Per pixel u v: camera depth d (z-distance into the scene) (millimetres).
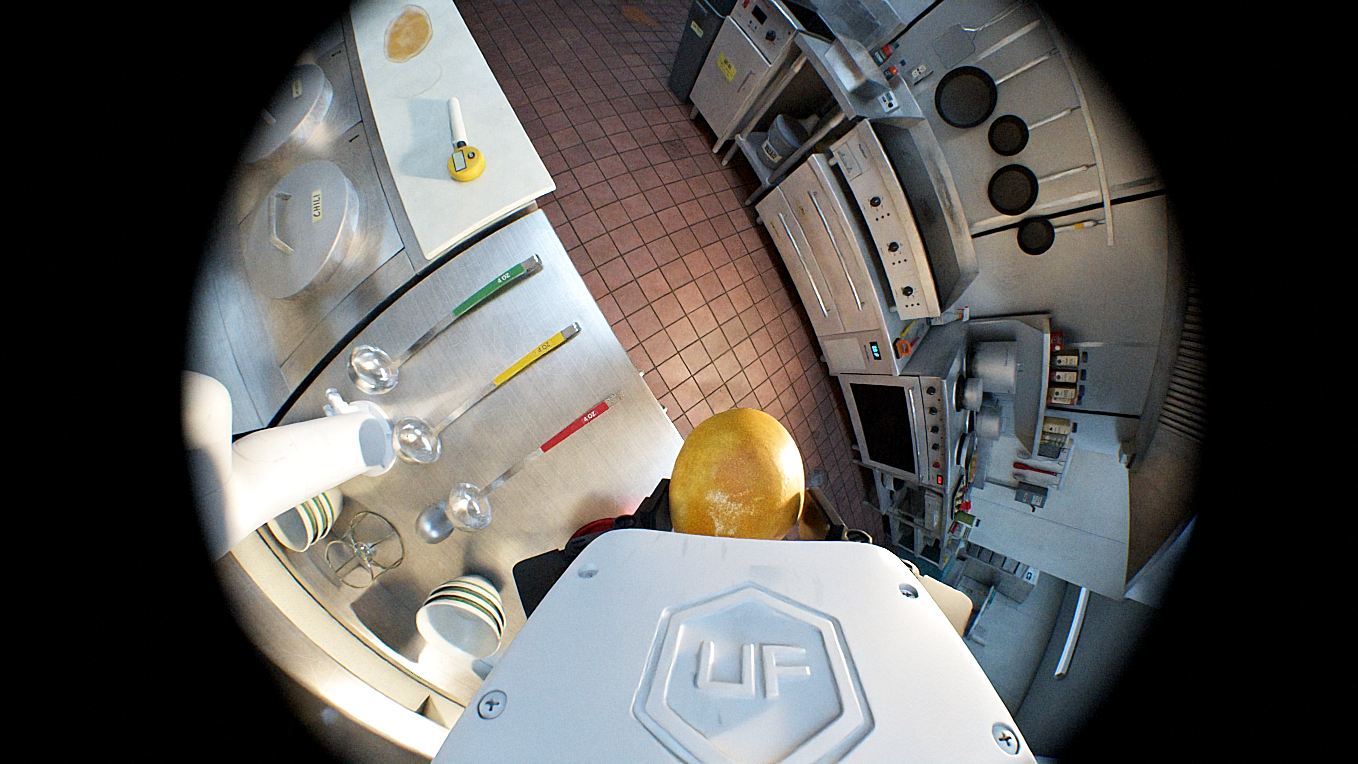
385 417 244
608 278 1188
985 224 822
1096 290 455
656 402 423
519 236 313
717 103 1000
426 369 276
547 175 304
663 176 1232
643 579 52
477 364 309
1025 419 1010
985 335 1083
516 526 343
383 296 233
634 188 1180
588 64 940
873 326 1181
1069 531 829
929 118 718
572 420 372
